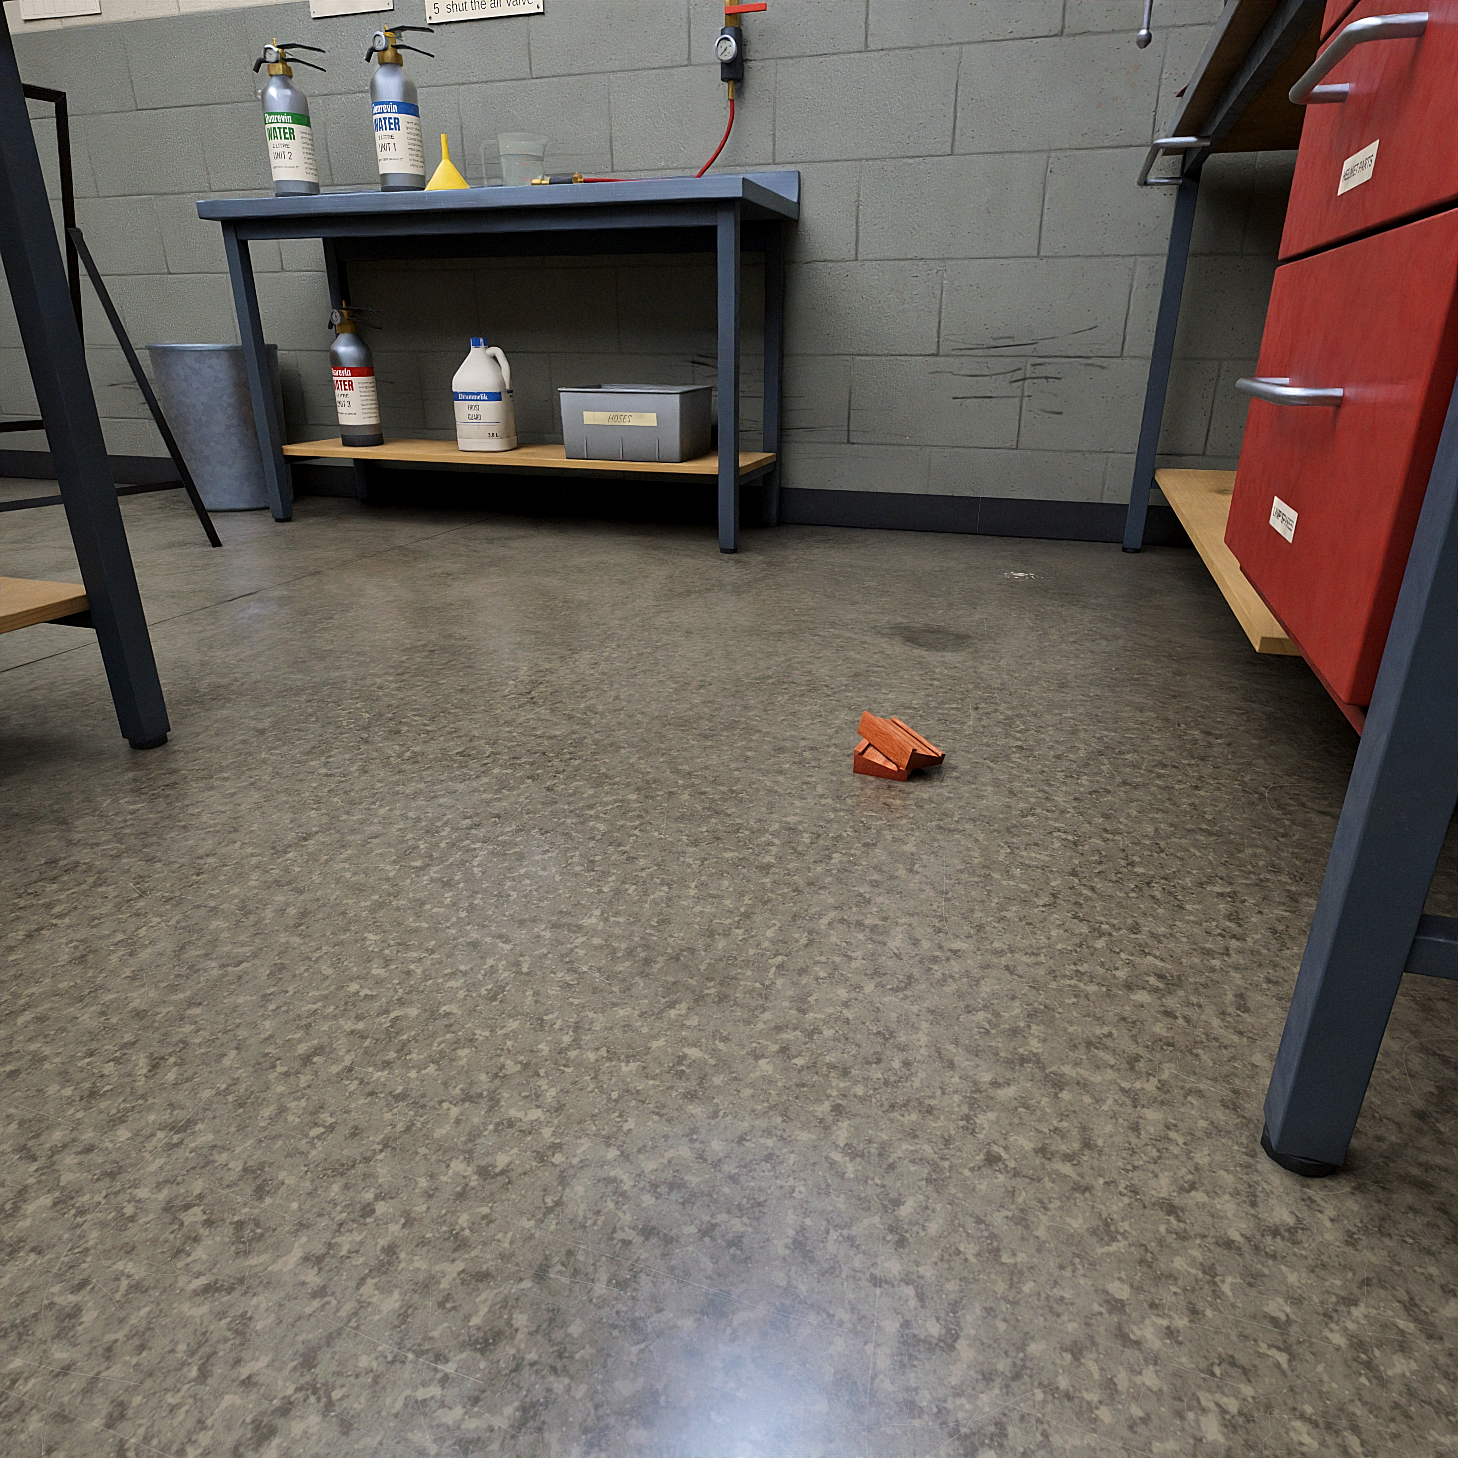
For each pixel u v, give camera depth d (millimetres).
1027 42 2182
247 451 2857
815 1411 481
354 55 2651
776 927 874
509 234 2635
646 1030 744
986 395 2468
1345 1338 517
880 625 1784
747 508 2761
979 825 1056
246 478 2880
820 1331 519
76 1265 555
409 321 2880
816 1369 500
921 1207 593
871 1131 650
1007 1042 732
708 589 2033
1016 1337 517
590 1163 624
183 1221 583
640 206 2145
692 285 2593
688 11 2368
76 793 1125
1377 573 529
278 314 3005
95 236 3106
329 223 2383
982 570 2204
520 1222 583
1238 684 1486
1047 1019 757
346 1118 660
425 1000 777
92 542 1142
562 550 2397
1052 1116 663
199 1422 475
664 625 1781
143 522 2739
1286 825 1058
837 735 1293
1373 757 527
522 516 2843
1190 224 2109
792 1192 604
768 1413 480
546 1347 511
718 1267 555
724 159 2459
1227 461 2355
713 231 2472
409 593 1996
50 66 2942
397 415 3002
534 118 2565
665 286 2616
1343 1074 585
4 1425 474
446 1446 465
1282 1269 555
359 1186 607
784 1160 627
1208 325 2268
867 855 995
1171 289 2162
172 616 1829
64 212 2285
